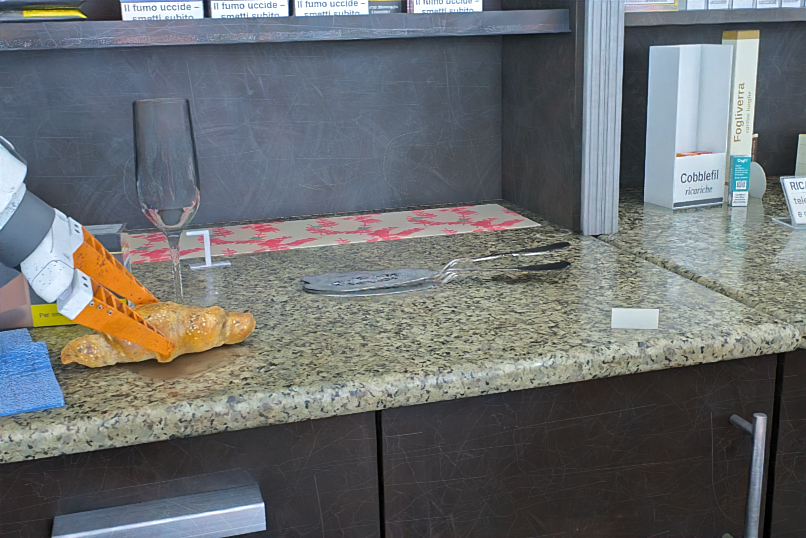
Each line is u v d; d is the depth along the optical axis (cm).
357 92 138.4
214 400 72.3
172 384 75.4
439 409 79.9
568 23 120.2
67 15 104.2
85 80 127.4
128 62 128.4
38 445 68.3
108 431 69.6
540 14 118.9
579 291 97.8
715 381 87.5
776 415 91.3
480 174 147.1
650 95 139.5
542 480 84.6
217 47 131.3
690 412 87.5
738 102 138.2
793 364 89.7
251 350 82.8
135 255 118.4
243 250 119.4
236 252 118.5
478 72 143.0
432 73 141.0
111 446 70.2
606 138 119.9
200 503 73.9
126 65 128.4
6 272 73.0
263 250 119.1
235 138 135.0
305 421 76.6
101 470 72.7
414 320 89.8
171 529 71.9
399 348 82.2
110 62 127.8
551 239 121.1
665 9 124.7
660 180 139.8
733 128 139.0
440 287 100.7
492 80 144.0
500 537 84.8
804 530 95.3
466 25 116.5
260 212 138.6
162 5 106.6
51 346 85.3
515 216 135.3
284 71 134.7
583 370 80.1
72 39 104.0
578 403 83.7
